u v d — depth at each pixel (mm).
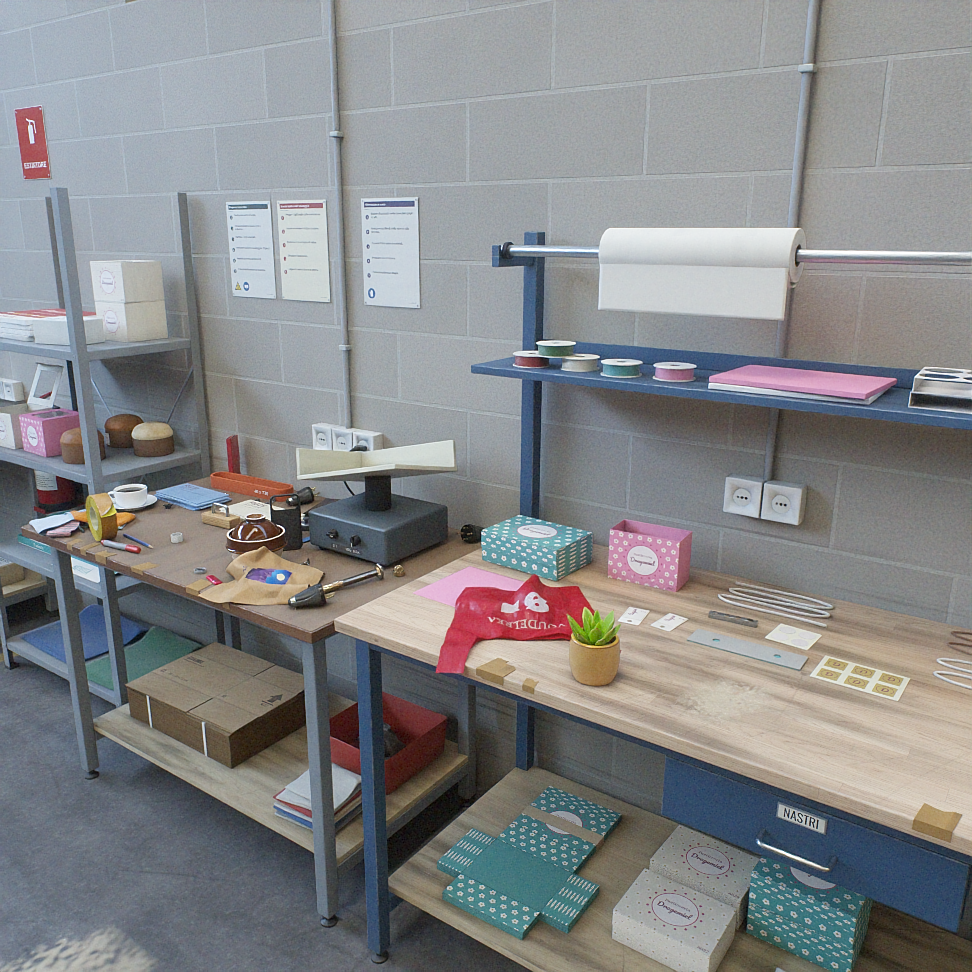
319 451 2399
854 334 1819
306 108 2543
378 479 2327
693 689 1557
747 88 1831
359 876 2377
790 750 1375
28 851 2469
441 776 2512
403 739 2688
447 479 2552
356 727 2681
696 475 2096
